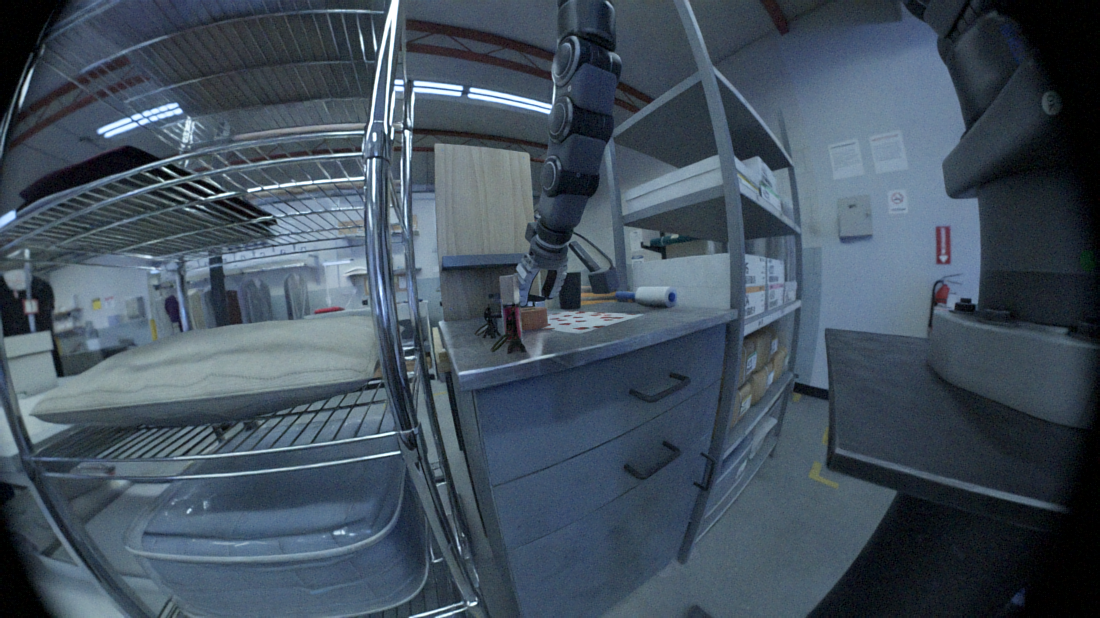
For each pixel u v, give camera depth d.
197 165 1.487
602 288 0.244
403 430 0.208
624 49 1.503
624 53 1.549
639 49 1.482
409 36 1.218
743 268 0.439
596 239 3.716
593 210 3.663
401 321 2.936
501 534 0.276
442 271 0.569
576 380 0.286
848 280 1.064
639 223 0.764
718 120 0.395
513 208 0.628
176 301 1.358
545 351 0.259
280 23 0.156
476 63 1.639
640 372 0.336
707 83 0.383
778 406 1.355
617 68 0.159
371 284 0.188
